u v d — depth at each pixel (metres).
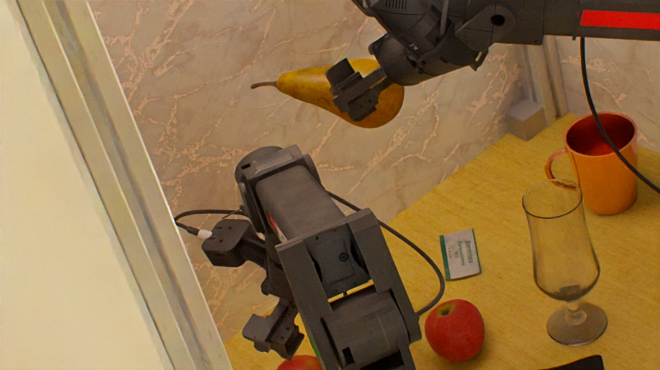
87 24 0.893
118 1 1.624
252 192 1.446
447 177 2.048
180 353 1.034
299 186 1.393
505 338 1.790
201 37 1.709
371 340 1.255
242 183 1.482
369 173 1.953
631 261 1.839
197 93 1.734
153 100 1.699
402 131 1.963
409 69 1.499
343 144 1.906
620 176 1.864
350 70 1.544
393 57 1.511
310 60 1.822
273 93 1.804
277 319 1.585
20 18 0.864
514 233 1.929
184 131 1.742
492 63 2.022
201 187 1.788
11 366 1.491
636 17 1.384
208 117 1.757
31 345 1.352
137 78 1.675
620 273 1.827
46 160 0.972
